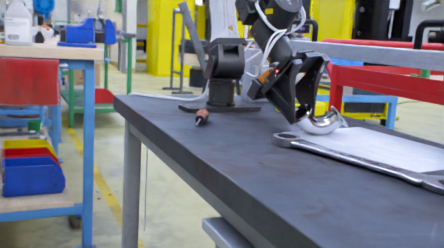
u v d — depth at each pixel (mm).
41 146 2475
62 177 2189
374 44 1671
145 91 7510
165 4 9607
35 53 1912
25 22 1903
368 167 733
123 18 9829
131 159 1334
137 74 9962
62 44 2068
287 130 1001
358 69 1399
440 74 1679
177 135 895
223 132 944
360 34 5177
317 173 704
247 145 849
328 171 718
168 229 2474
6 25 1896
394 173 702
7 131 3311
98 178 3212
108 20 2126
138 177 1352
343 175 702
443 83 1134
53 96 1882
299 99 992
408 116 6569
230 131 958
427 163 798
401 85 1251
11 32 1897
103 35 2149
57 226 2441
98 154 3792
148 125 1024
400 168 723
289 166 732
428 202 609
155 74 9949
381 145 910
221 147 824
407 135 1023
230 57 1143
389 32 5088
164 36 9717
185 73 10030
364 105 5528
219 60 1130
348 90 3450
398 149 886
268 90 942
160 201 2858
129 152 1329
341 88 1503
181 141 850
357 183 668
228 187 658
